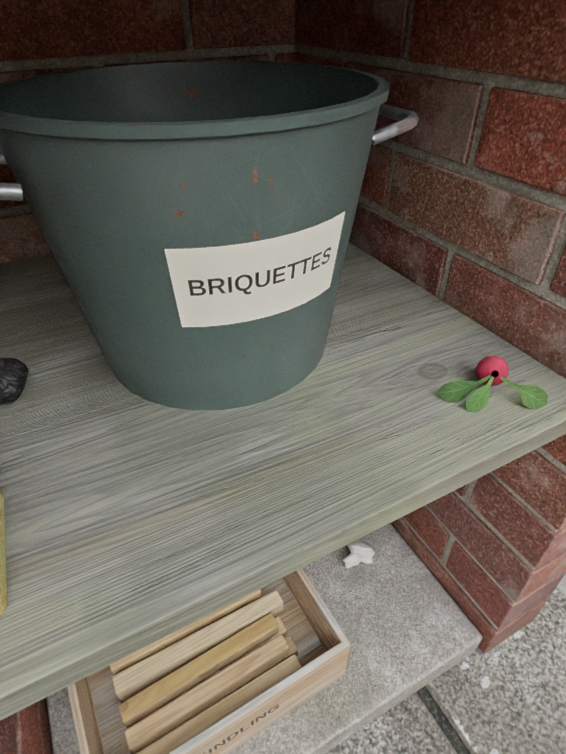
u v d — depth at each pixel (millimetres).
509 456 367
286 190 277
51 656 249
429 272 539
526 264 425
